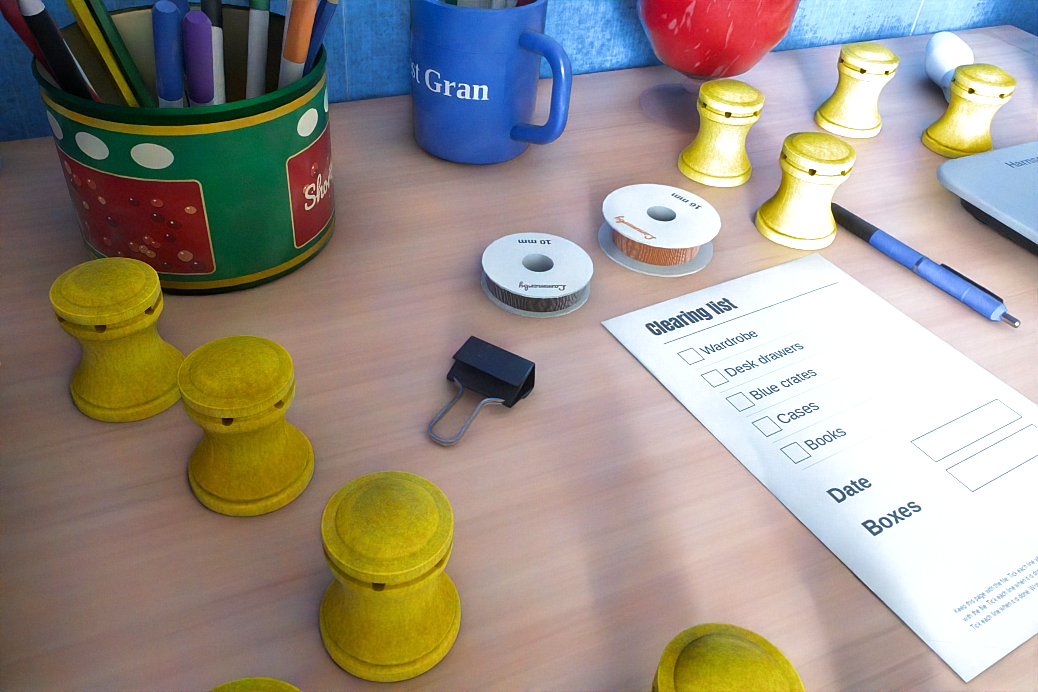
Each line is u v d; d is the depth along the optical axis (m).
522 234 0.451
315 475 0.333
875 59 0.575
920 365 0.410
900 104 0.654
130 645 0.274
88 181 0.381
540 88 0.627
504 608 0.294
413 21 0.493
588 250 0.468
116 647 0.273
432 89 0.504
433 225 0.476
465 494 0.331
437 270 0.443
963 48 0.665
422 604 0.266
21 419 0.344
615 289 0.442
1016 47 0.773
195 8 0.447
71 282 0.325
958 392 0.397
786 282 0.456
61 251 0.432
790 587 0.309
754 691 0.216
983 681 0.286
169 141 0.360
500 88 0.498
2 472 0.323
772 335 0.420
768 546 0.323
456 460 0.344
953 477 0.355
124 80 0.429
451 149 0.522
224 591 0.291
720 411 0.376
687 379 0.390
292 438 0.324
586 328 0.416
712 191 0.529
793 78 0.678
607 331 0.415
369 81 0.602
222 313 0.404
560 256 0.438
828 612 0.303
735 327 0.423
